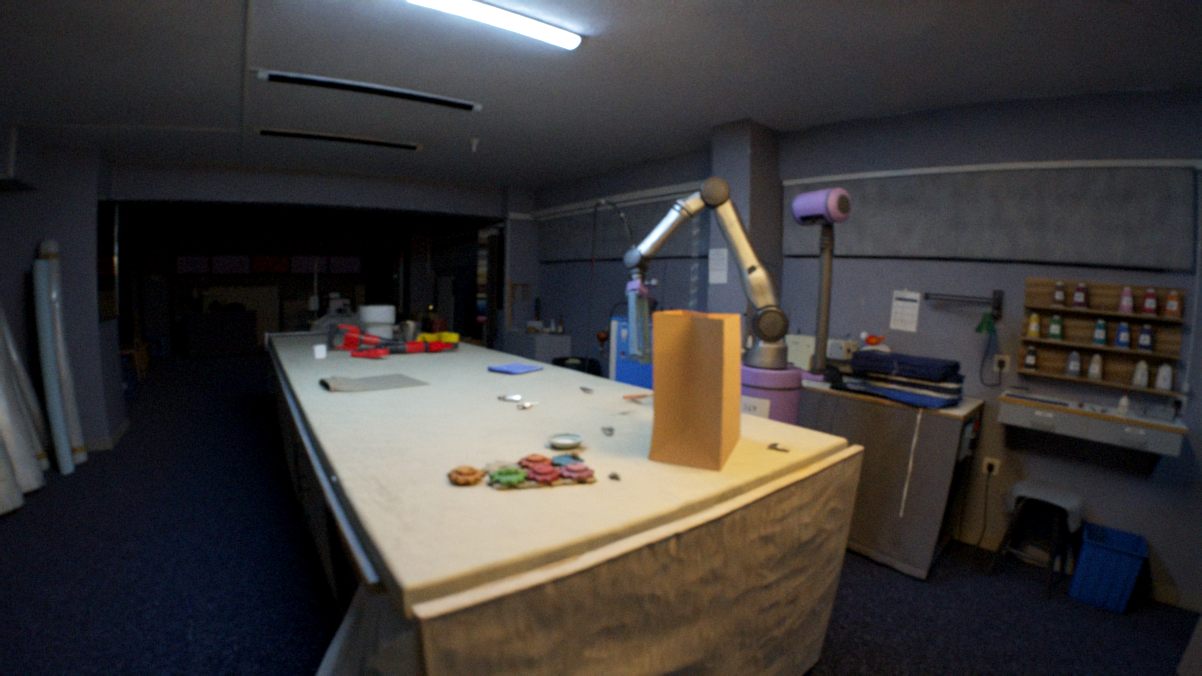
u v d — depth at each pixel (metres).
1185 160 1.261
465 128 3.238
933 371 1.969
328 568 1.665
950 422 1.871
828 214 1.704
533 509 0.902
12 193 2.360
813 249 2.904
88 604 1.396
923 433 1.968
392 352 2.823
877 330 2.661
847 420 2.283
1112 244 1.585
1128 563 1.400
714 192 1.902
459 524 0.825
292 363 2.400
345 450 1.156
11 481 1.826
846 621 1.711
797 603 1.233
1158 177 1.377
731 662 1.069
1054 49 1.340
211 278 8.720
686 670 0.952
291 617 1.622
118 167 3.136
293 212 6.662
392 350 2.814
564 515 0.882
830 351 2.635
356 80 2.309
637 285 1.994
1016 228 1.947
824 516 1.233
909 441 2.023
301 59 1.987
